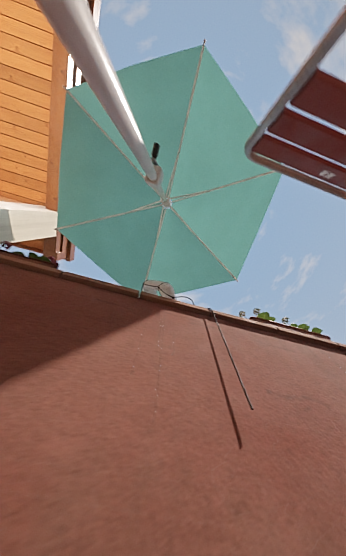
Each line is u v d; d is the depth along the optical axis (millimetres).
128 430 275
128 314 567
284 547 211
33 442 233
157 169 712
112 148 1624
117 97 239
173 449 269
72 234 1749
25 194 2041
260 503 241
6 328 385
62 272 673
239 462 278
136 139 361
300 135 375
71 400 291
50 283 605
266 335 705
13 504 185
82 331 441
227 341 586
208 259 1930
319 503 259
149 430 283
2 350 337
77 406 286
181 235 1963
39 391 290
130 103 1431
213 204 1816
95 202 1731
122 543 182
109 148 1613
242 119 1422
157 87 1390
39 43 1627
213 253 1937
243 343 602
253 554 200
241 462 279
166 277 1942
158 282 1026
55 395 291
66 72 1559
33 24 1586
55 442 239
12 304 459
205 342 546
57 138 1718
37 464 216
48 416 263
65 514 189
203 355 487
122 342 445
